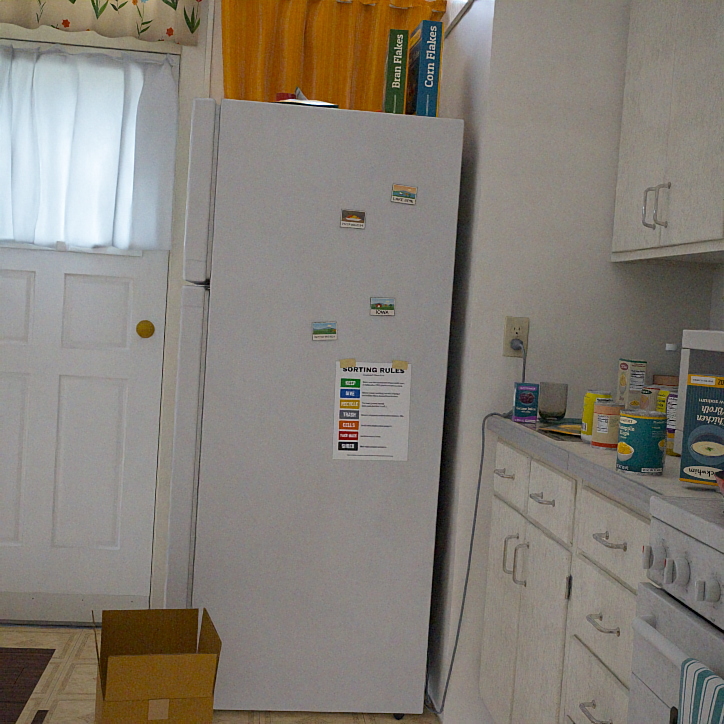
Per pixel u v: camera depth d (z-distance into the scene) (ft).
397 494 9.869
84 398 12.011
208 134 9.476
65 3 11.467
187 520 9.661
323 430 9.754
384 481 9.847
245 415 9.664
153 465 12.143
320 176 9.612
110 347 12.032
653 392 9.132
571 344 9.804
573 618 7.227
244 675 9.807
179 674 8.386
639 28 9.299
